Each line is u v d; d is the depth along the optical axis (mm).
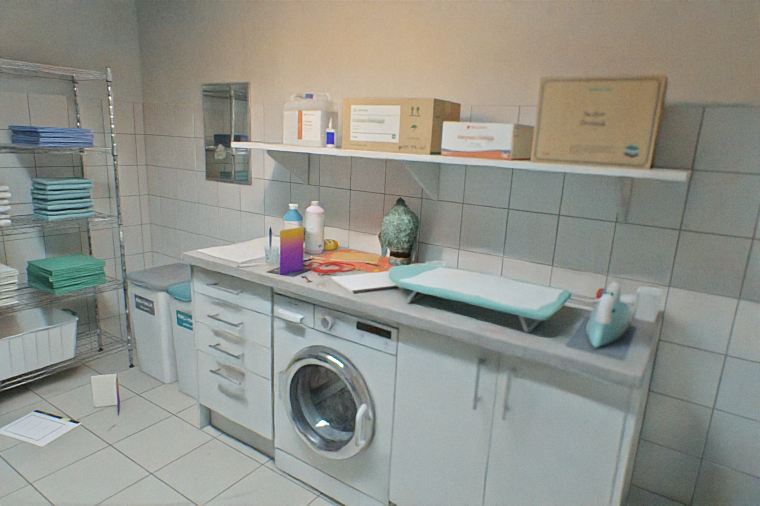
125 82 3114
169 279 2773
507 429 1495
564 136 1514
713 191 1591
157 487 2040
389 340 1695
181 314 2625
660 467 1827
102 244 3165
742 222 1563
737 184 1553
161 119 3144
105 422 2468
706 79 1554
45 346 2638
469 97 1994
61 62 2799
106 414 2536
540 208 1908
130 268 3350
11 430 2356
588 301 1758
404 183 2228
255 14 2554
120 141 3147
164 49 3013
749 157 1525
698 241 1638
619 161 1449
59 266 2697
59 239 2947
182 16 2870
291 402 1986
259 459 2246
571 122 1496
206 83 2855
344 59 2297
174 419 2522
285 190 2647
